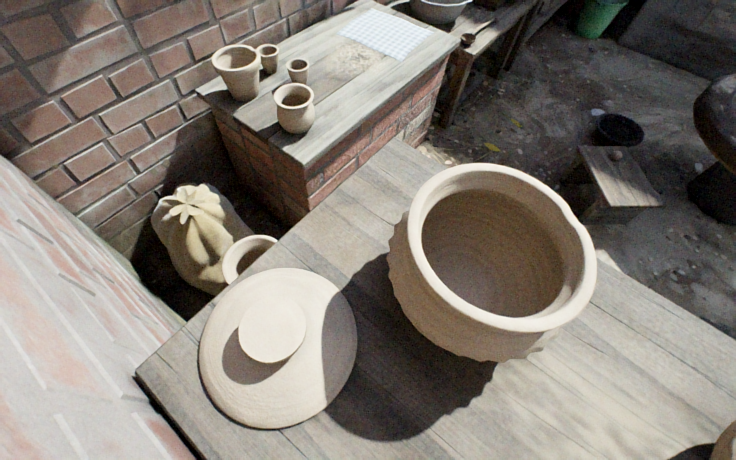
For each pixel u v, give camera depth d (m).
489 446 0.294
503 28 1.585
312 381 0.301
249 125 1.026
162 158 1.189
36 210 0.612
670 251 1.489
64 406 0.200
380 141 1.341
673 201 1.647
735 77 1.483
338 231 0.406
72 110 0.890
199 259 1.047
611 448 0.296
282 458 0.283
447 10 1.495
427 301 0.269
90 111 0.924
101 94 0.921
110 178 1.077
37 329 0.246
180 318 1.147
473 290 0.364
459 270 0.376
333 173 1.175
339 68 1.203
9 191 0.554
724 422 0.310
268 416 0.291
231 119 1.069
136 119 1.036
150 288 1.135
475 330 0.256
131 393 0.288
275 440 0.290
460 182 0.312
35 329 0.243
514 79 2.140
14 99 0.785
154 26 0.929
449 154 1.754
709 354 0.344
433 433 0.297
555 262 0.320
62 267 0.434
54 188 0.963
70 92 0.863
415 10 1.563
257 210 1.516
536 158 1.767
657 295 0.378
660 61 2.332
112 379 0.279
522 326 0.230
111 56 0.890
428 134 1.829
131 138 1.058
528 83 2.123
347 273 0.377
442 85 1.981
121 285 0.711
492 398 0.314
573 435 0.301
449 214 0.373
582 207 1.603
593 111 1.998
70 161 0.954
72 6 0.773
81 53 0.836
